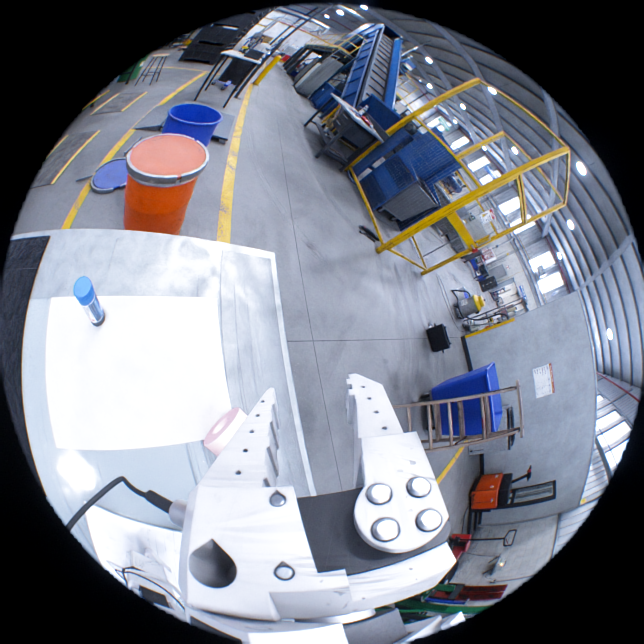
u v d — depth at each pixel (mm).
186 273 310
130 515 133
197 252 332
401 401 2108
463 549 1574
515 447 2966
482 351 3859
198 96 1576
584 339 2032
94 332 190
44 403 98
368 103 2839
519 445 2904
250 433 75
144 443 198
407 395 2210
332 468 1367
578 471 1434
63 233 152
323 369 1605
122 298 230
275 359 373
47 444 78
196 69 1717
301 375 1470
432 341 2904
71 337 160
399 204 3057
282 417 345
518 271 12828
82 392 156
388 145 2523
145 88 918
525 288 12449
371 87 3280
